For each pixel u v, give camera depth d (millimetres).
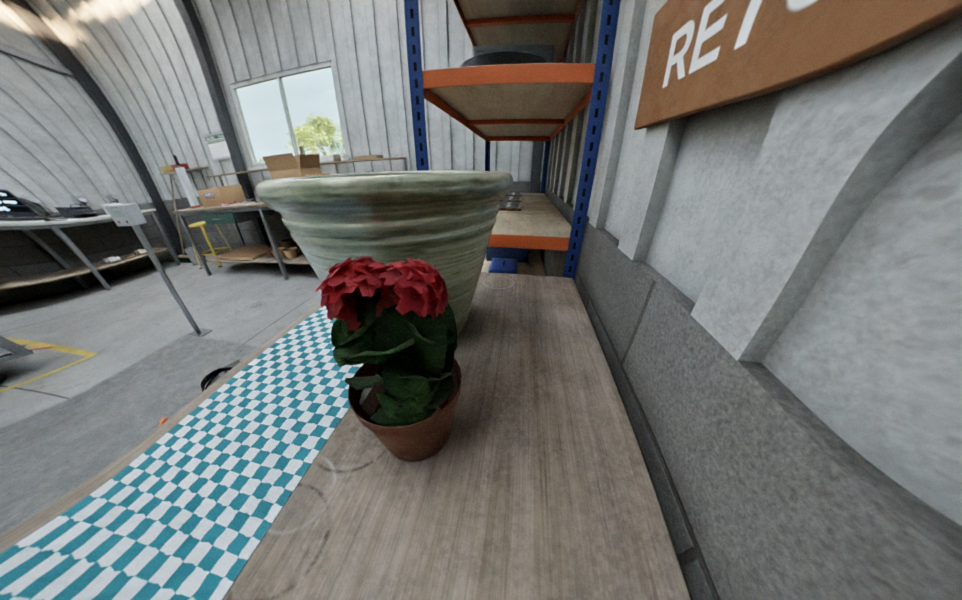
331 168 2902
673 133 301
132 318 2097
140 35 2354
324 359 423
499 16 957
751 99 193
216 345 1684
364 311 215
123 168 3066
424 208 259
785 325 164
